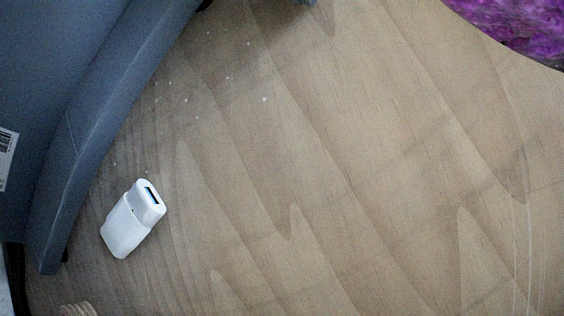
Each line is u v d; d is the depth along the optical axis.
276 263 0.095
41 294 0.069
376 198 0.102
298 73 0.137
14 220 0.075
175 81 0.149
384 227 0.095
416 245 0.088
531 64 0.112
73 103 0.122
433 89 0.119
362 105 0.123
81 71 0.130
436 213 0.093
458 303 0.068
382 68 0.129
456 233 0.087
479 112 0.109
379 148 0.112
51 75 0.112
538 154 0.092
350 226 0.098
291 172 0.115
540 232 0.074
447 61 0.123
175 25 0.145
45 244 0.077
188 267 0.096
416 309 0.072
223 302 0.085
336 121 0.122
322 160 0.115
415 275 0.081
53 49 0.110
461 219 0.089
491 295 0.065
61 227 0.091
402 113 0.117
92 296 0.080
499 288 0.066
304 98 0.130
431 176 0.101
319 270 0.090
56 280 0.081
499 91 0.111
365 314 0.075
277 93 0.134
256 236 0.102
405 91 0.122
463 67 0.120
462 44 0.125
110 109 0.120
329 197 0.106
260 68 0.143
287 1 0.158
